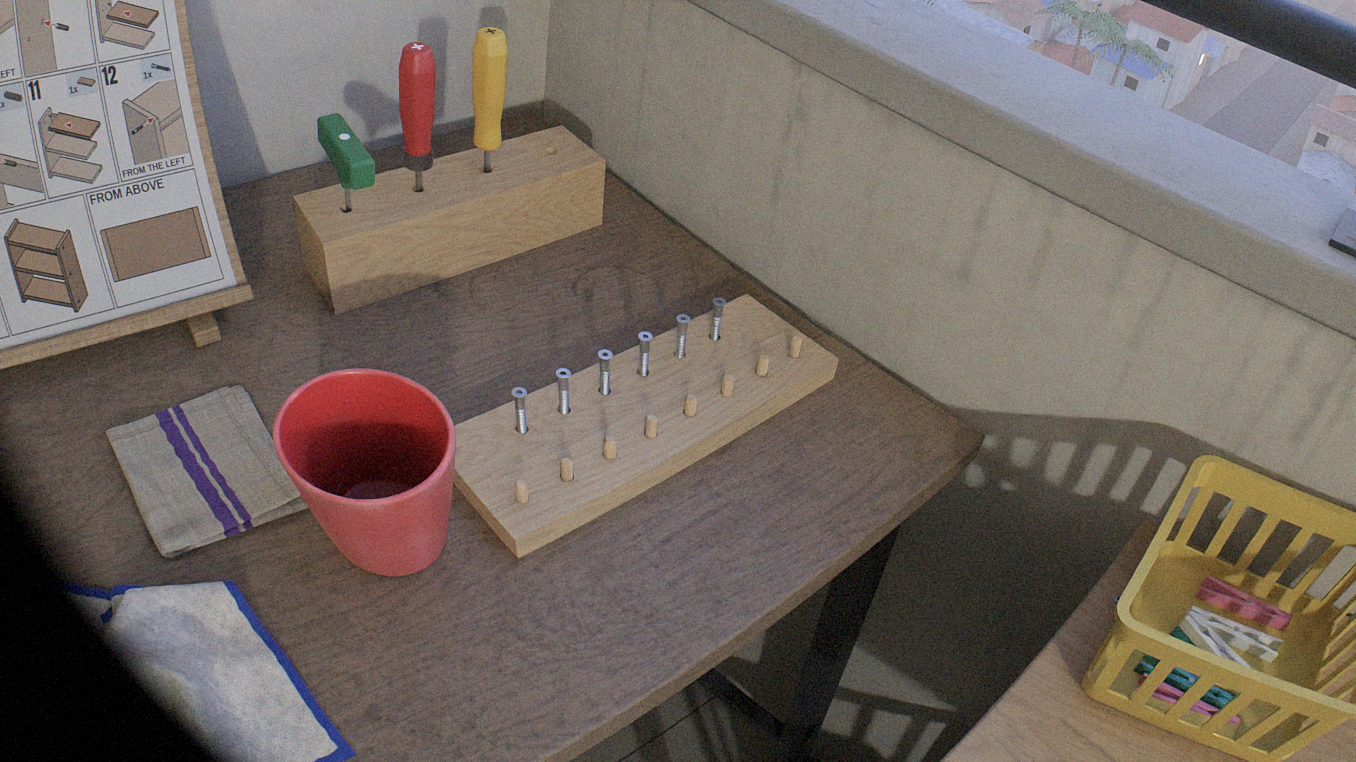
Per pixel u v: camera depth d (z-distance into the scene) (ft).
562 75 3.102
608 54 2.910
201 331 1.595
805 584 1.584
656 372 1.996
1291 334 1.708
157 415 1.336
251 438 1.420
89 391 1.292
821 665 2.421
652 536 1.605
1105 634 1.553
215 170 1.752
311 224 1.870
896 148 2.252
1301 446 1.709
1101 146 1.948
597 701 1.186
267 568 1.161
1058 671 1.448
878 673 2.669
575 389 1.866
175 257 1.612
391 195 2.088
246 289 1.719
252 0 2.142
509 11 2.952
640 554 1.551
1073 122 2.040
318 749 0.853
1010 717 1.327
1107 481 2.015
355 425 1.421
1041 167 1.972
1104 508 2.029
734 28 2.531
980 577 2.306
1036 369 2.097
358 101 2.552
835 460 1.947
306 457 1.287
